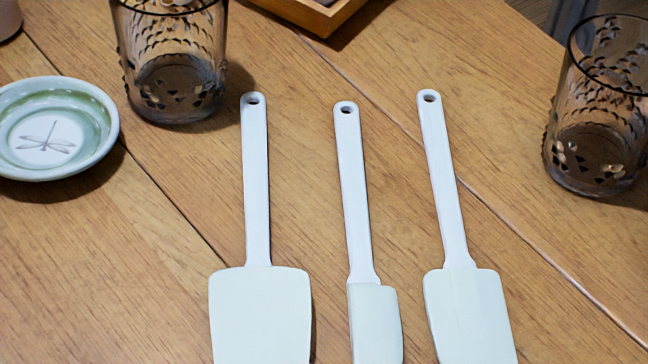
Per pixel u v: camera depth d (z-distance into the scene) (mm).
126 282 594
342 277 610
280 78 723
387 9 786
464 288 600
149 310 583
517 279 620
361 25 770
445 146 680
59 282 590
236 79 718
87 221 622
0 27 708
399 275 615
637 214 665
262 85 716
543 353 586
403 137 694
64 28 739
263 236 613
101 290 589
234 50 739
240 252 616
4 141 647
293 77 725
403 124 702
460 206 656
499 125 710
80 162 639
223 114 694
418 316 596
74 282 591
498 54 761
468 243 636
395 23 775
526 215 656
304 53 743
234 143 677
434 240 635
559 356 586
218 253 615
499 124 710
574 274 627
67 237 613
